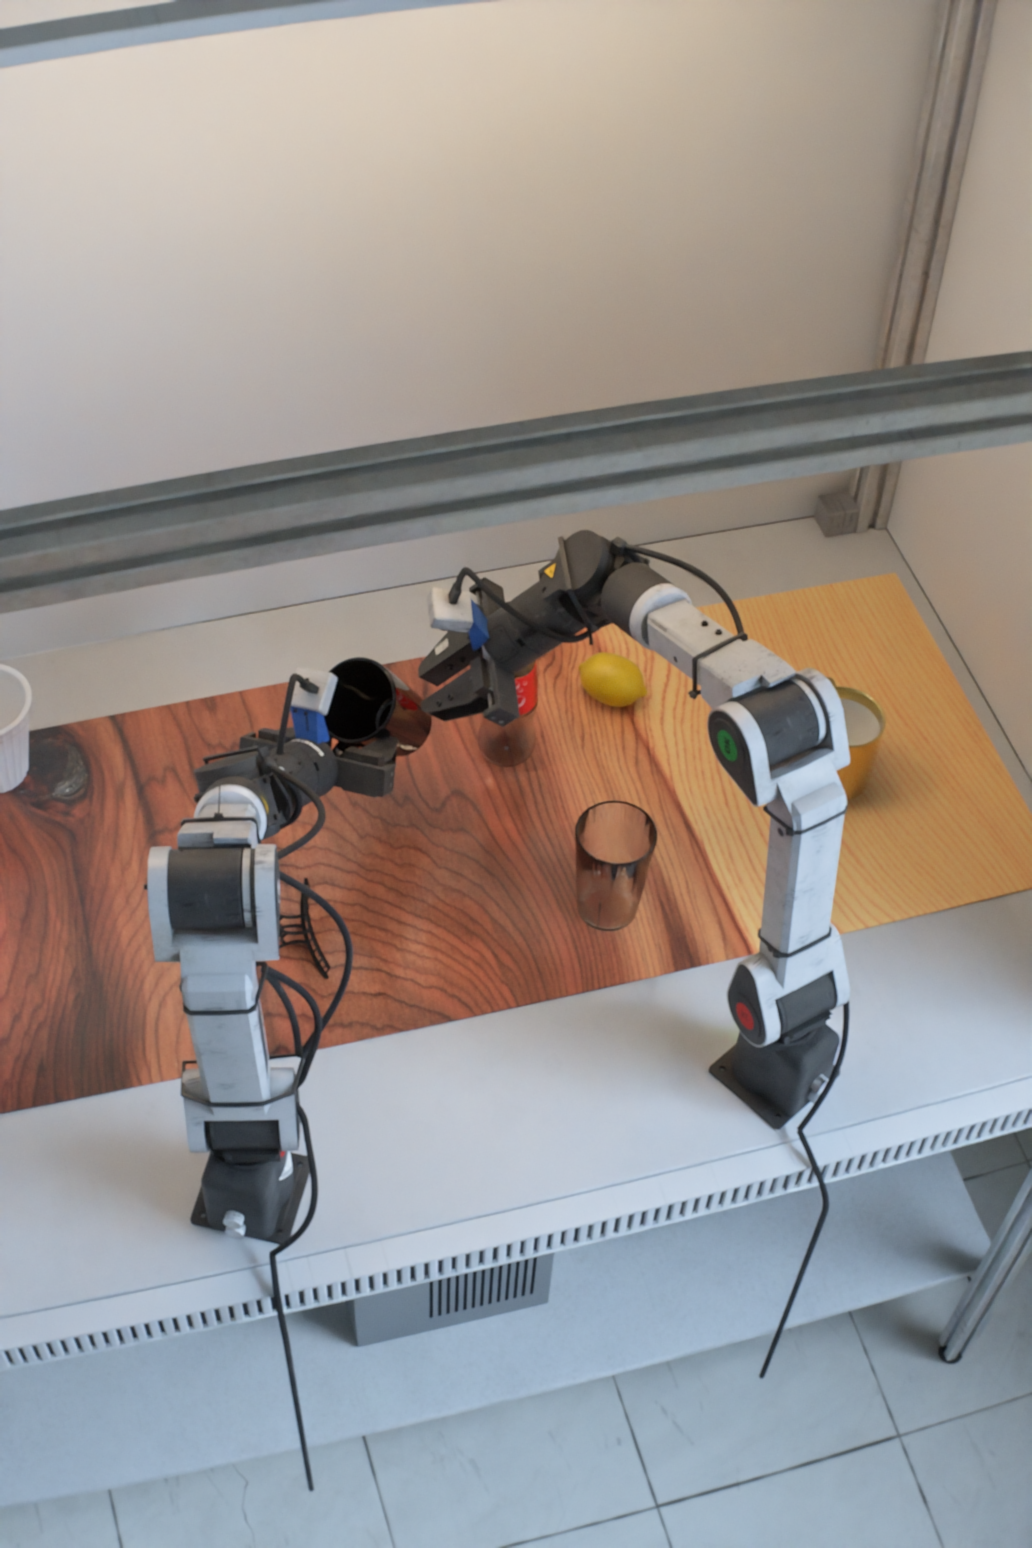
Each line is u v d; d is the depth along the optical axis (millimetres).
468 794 1992
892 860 1950
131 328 1819
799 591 2193
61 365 1828
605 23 1696
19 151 1636
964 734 2061
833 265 1990
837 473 2234
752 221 1919
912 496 2180
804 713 1515
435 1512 2314
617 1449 2374
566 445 1048
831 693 1524
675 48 1736
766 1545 2292
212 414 1927
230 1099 1542
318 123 1701
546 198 1833
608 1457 2367
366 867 1929
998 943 1891
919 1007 1841
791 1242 2318
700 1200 1723
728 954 1873
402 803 1982
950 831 1976
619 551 1669
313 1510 2311
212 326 1844
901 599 2190
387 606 2165
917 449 1104
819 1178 1721
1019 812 1994
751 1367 2449
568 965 1861
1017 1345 2468
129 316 1807
